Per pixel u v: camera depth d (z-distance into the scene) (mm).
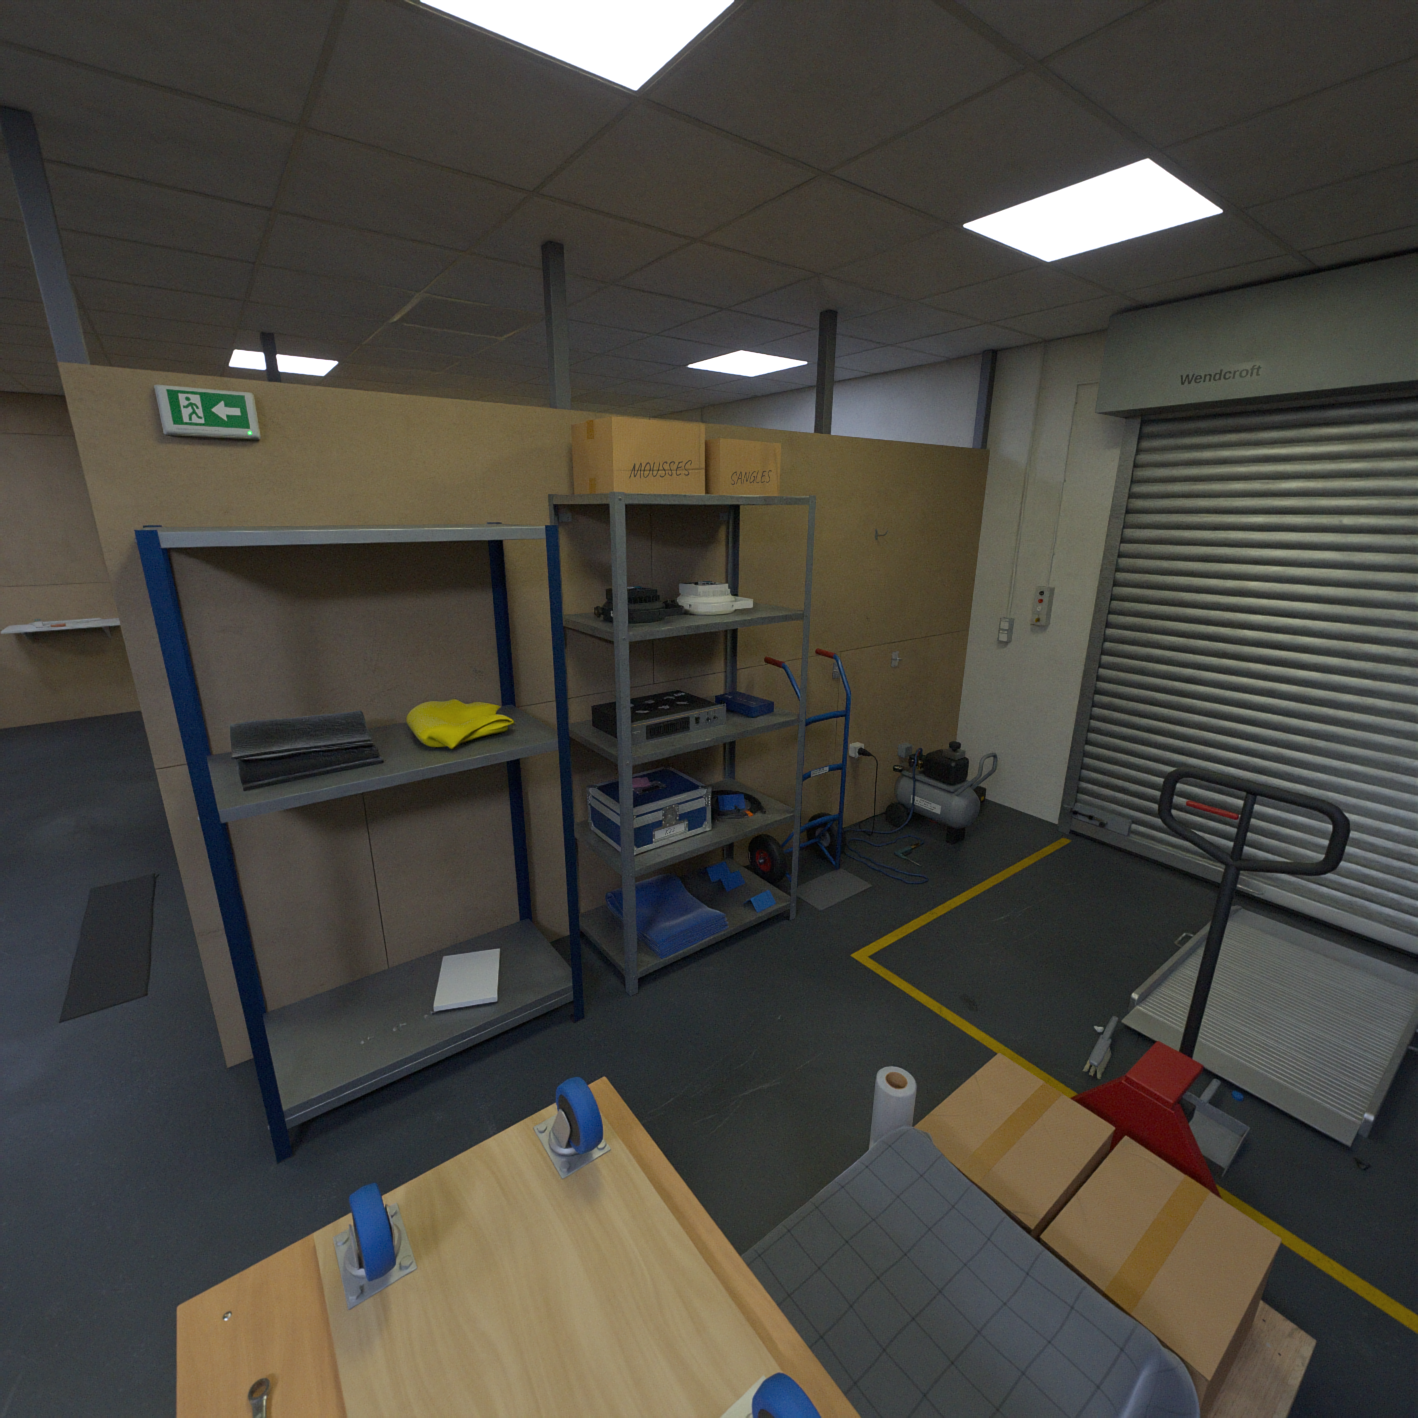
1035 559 3987
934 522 3936
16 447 5542
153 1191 1904
